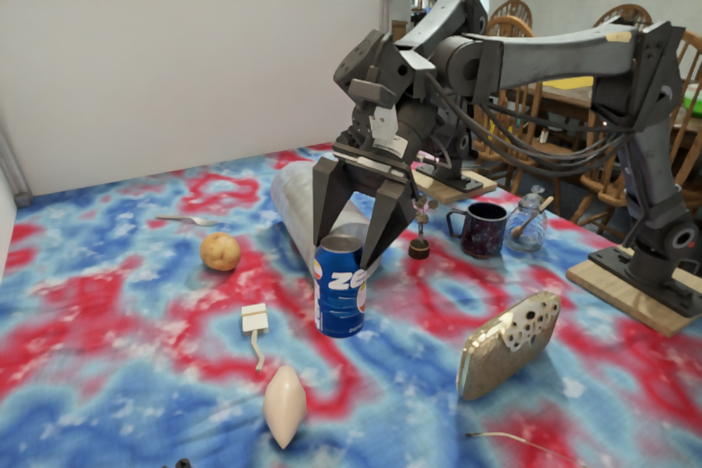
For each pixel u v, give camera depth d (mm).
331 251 462
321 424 524
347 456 489
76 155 1081
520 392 566
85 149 1085
